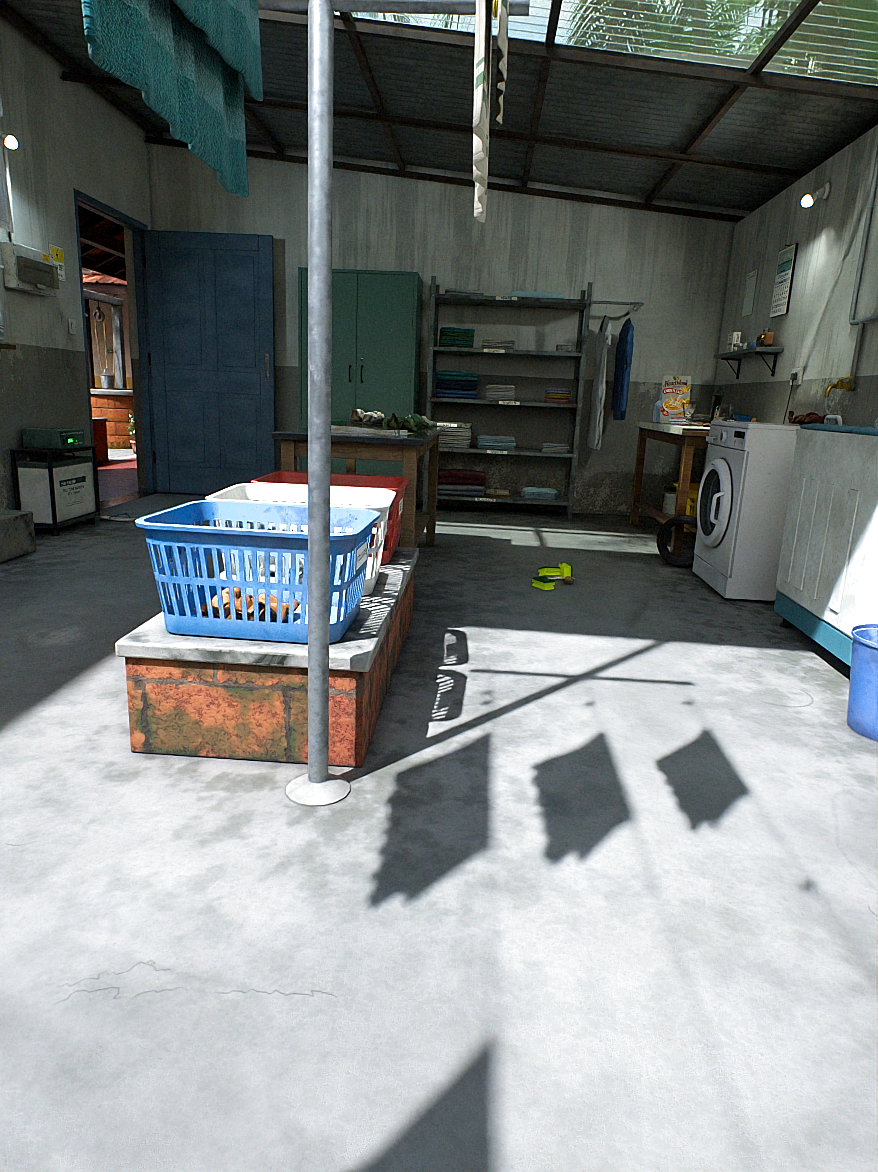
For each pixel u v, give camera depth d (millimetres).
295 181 5878
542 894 1420
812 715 2322
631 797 1786
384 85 4331
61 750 1886
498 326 6057
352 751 1854
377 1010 1135
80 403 5103
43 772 1777
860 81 3488
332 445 3071
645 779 1876
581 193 5789
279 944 1261
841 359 3903
